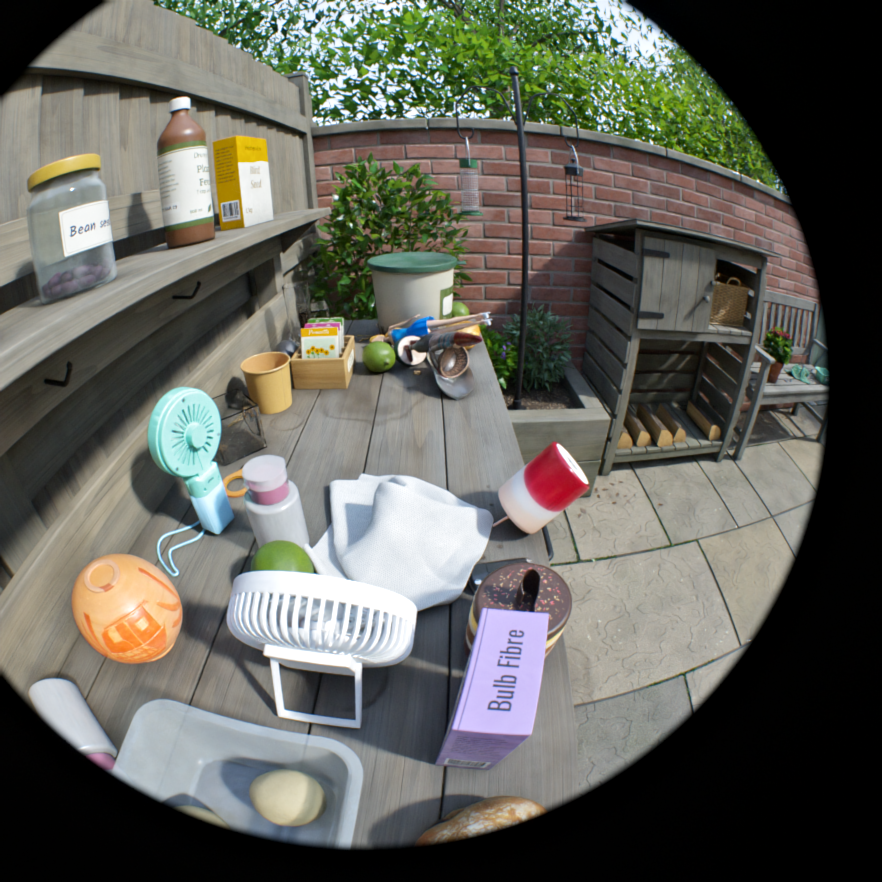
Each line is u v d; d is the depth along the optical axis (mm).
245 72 981
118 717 236
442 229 1414
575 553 1366
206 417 448
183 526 495
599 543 1380
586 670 913
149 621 286
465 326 842
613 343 1586
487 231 1803
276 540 409
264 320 960
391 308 954
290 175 1501
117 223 509
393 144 1676
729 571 1028
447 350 815
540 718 240
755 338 1301
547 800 160
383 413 724
